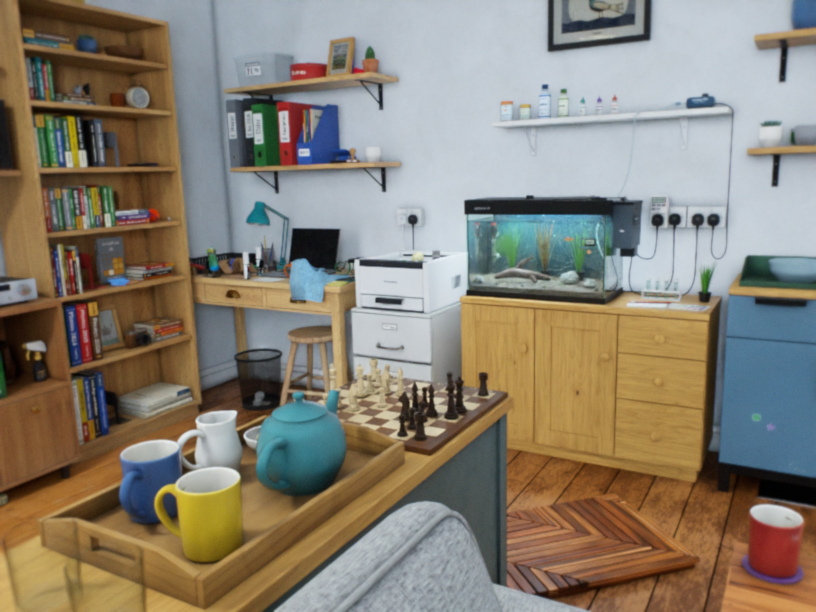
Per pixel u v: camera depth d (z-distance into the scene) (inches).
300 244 148.24
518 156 129.63
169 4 148.70
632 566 84.46
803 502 101.69
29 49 111.07
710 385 111.21
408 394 59.88
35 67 113.21
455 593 28.44
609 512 98.11
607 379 111.39
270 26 152.25
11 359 114.36
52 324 114.42
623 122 119.29
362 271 126.91
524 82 126.57
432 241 141.86
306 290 128.75
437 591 27.72
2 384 106.97
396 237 145.94
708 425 112.87
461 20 130.39
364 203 148.37
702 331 102.90
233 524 35.01
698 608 78.51
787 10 104.73
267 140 145.16
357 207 149.44
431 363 123.10
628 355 109.02
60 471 117.67
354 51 142.95
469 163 134.76
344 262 140.64
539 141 127.15
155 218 137.58
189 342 145.31
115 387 141.92
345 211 151.17
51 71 125.39
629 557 86.27
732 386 102.61
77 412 123.28
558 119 118.25
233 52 158.64
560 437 117.25
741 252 113.79
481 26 128.68
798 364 97.74
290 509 40.09
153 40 135.01
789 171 108.36
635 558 86.14
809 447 98.94
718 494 105.44
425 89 136.57
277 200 160.00
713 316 107.92
